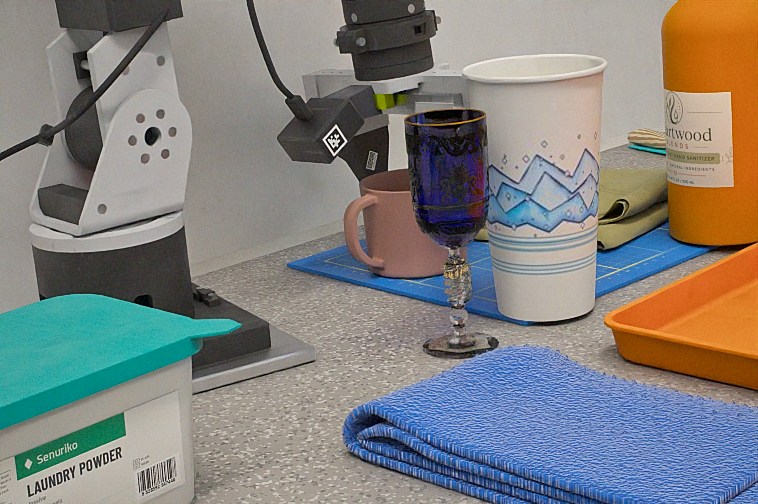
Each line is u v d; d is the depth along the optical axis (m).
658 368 0.826
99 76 0.839
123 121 0.849
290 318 0.969
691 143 1.022
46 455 0.622
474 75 0.877
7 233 0.986
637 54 1.427
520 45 1.309
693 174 1.027
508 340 0.893
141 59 0.856
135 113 0.853
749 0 1.005
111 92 0.846
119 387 0.646
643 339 0.821
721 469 0.639
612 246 1.044
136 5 0.839
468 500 0.681
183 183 0.883
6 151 0.883
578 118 0.872
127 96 0.853
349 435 0.738
